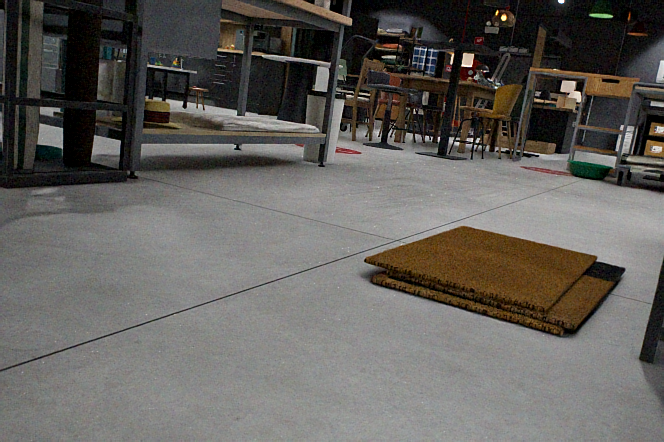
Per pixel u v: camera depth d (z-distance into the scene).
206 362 0.969
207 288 1.312
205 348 1.019
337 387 0.945
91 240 1.550
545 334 1.312
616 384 1.100
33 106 2.103
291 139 3.430
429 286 1.477
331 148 3.966
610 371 1.157
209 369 0.947
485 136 9.692
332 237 1.942
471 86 6.759
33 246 1.437
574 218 3.065
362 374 1.002
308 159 3.972
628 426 0.948
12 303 1.095
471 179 4.247
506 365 1.118
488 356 1.149
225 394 0.878
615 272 1.845
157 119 2.675
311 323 1.193
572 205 3.572
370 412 0.883
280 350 1.051
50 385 0.839
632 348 1.299
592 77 6.263
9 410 0.767
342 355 1.065
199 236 1.732
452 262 1.641
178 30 2.577
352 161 4.368
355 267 1.632
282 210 2.264
